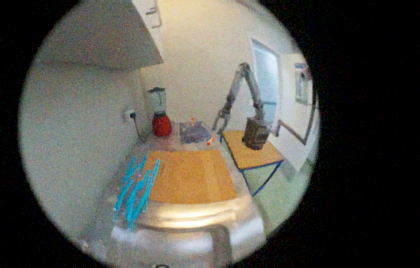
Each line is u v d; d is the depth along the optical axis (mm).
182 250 108
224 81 766
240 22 346
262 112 407
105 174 310
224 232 103
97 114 314
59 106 127
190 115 955
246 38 457
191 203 222
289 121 511
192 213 189
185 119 978
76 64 158
